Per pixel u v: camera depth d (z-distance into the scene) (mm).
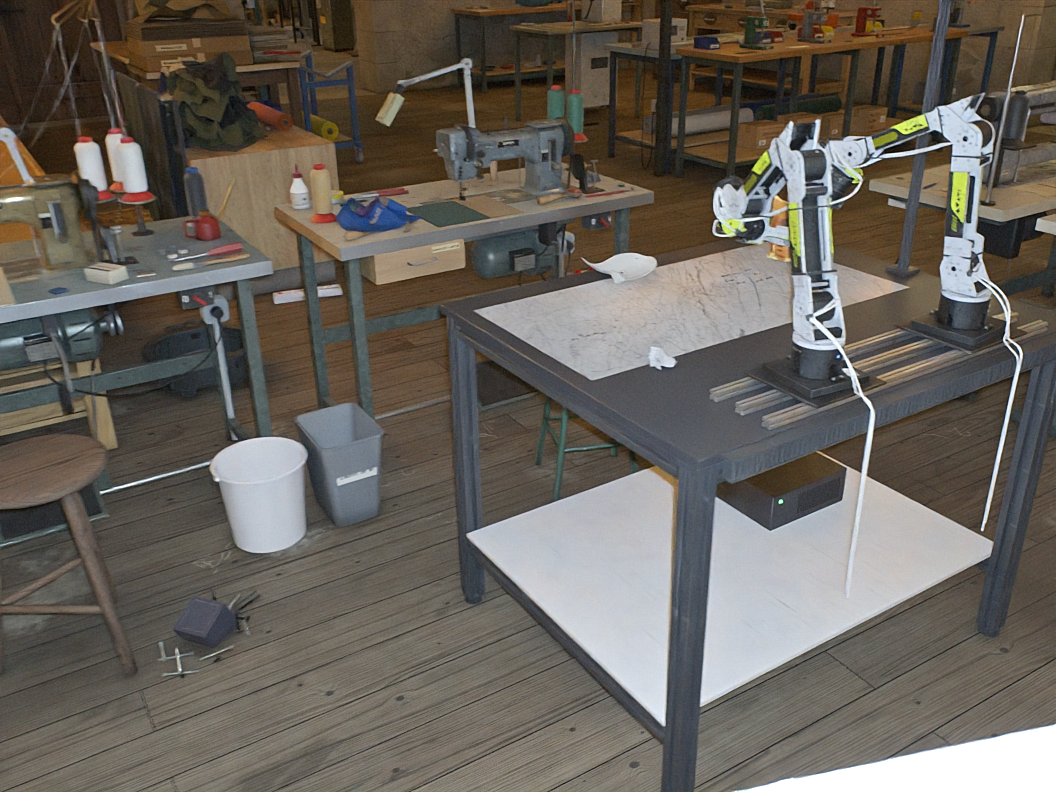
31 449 2386
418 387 3960
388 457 3437
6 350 2851
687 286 2425
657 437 1716
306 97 7419
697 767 2151
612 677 2088
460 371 2374
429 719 2294
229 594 2742
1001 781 576
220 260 2819
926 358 2002
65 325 2904
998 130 3587
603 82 9461
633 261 2540
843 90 9828
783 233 2119
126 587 2781
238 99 5050
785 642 2161
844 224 5984
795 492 2553
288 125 5230
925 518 2600
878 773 582
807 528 2565
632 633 2196
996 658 2454
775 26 9629
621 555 2468
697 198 6624
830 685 2374
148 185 5224
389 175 7414
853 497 2700
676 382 1918
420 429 3626
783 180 1940
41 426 3705
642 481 2796
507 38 11702
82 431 3661
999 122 3577
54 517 2957
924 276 2461
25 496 2192
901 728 2246
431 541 2959
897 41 7046
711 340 2107
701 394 1867
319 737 2250
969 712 2289
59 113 9708
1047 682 2376
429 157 7978
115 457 3474
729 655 2125
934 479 3238
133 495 3236
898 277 2459
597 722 2275
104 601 2374
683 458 1666
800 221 1796
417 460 3413
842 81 9813
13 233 3135
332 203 3212
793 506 2571
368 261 3077
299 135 5110
